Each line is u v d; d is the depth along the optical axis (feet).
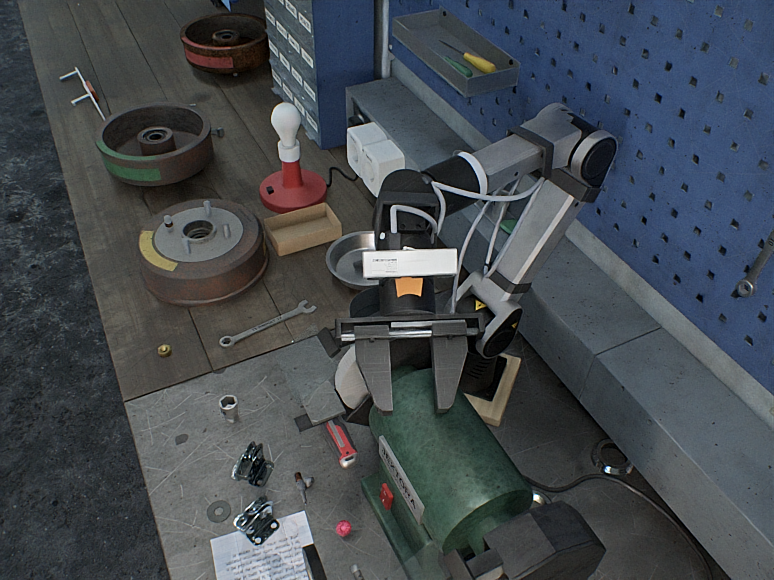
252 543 2.842
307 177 4.642
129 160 4.326
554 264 3.275
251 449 3.033
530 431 3.278
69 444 6.581
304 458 3.149
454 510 2.282
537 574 2.057
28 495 6.192
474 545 2.332
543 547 2.055
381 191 2.245
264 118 5.369
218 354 3.597
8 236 8.827
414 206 2.257
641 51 2.540
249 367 3.536
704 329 2.684
